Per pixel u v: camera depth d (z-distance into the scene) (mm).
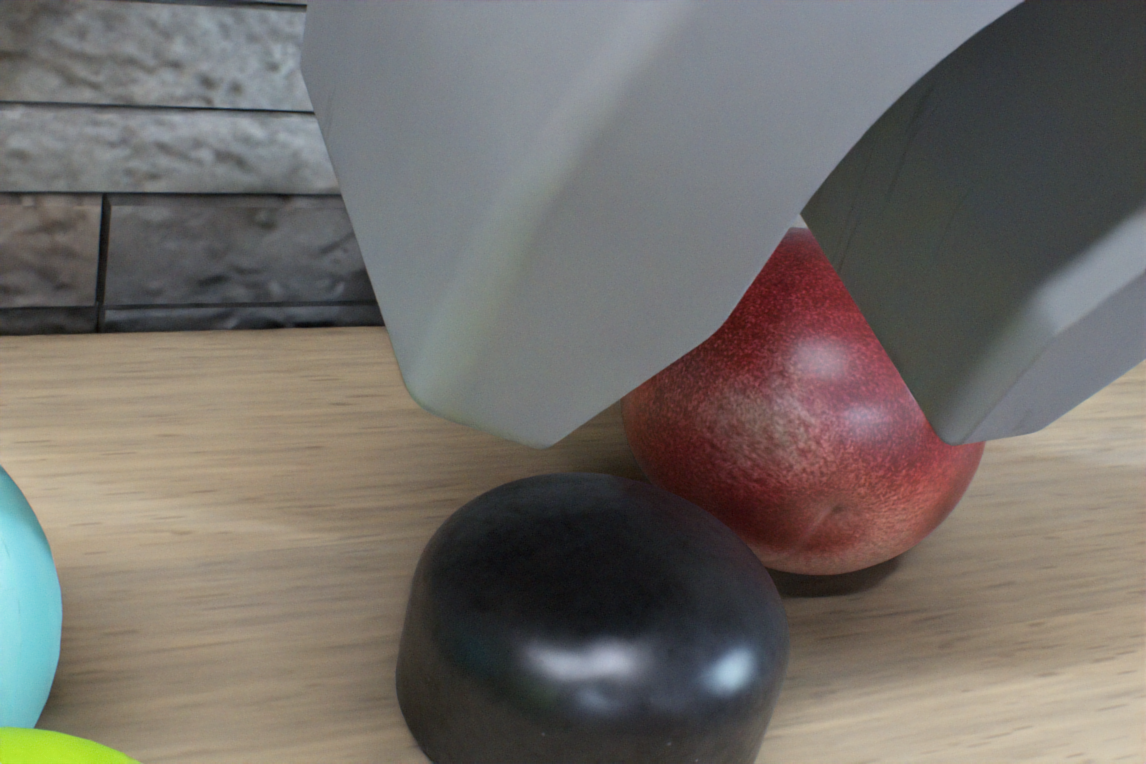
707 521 246
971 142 177
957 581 312
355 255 362
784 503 270
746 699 226
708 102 118
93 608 250
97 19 310
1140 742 278
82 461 284
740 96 119
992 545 328
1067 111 167
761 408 263
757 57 116
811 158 126
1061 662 295
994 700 280
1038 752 270
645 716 217
